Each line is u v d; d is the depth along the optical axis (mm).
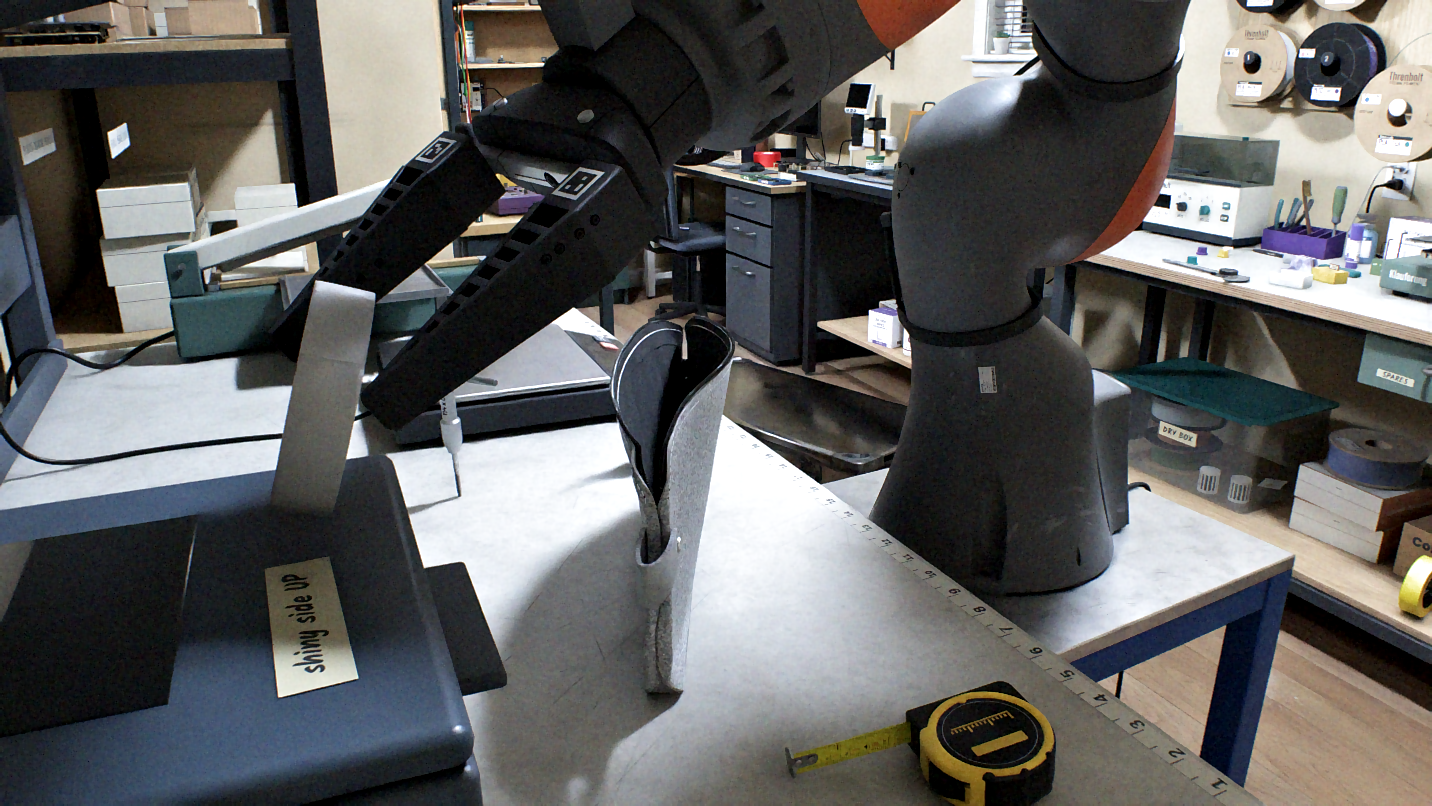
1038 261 860
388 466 394
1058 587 887
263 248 1151
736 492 779
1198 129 2790
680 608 546
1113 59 727
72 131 1805
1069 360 878
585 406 918
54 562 316
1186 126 2826
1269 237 2379
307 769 225
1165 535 990
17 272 1026
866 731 500
